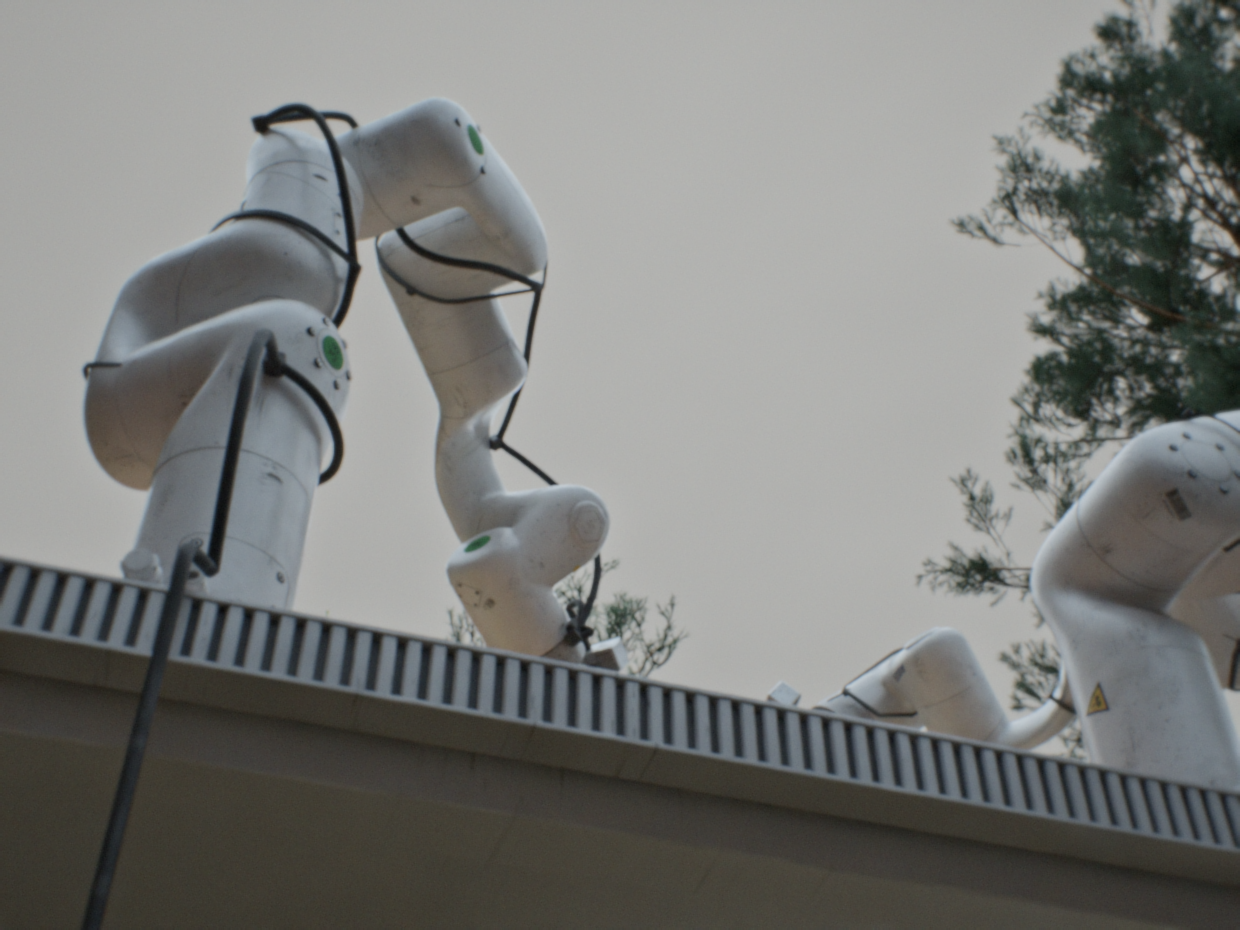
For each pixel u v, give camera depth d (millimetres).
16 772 768
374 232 1275
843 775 826
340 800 787
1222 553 1181
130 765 666
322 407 984
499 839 812
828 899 855
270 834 892
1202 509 1075
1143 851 869
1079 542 1136
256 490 916
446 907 949
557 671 815
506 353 1375
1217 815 888
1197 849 868
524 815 799
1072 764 880
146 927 964
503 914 955
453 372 1364
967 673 1546
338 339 1037
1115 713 1046
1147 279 14353
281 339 993
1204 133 14779
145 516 914
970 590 13900
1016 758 876
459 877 925
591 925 965
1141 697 1041
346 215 1106
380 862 913
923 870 851
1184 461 1087
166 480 922
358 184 1180
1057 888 870
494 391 1371
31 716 753
